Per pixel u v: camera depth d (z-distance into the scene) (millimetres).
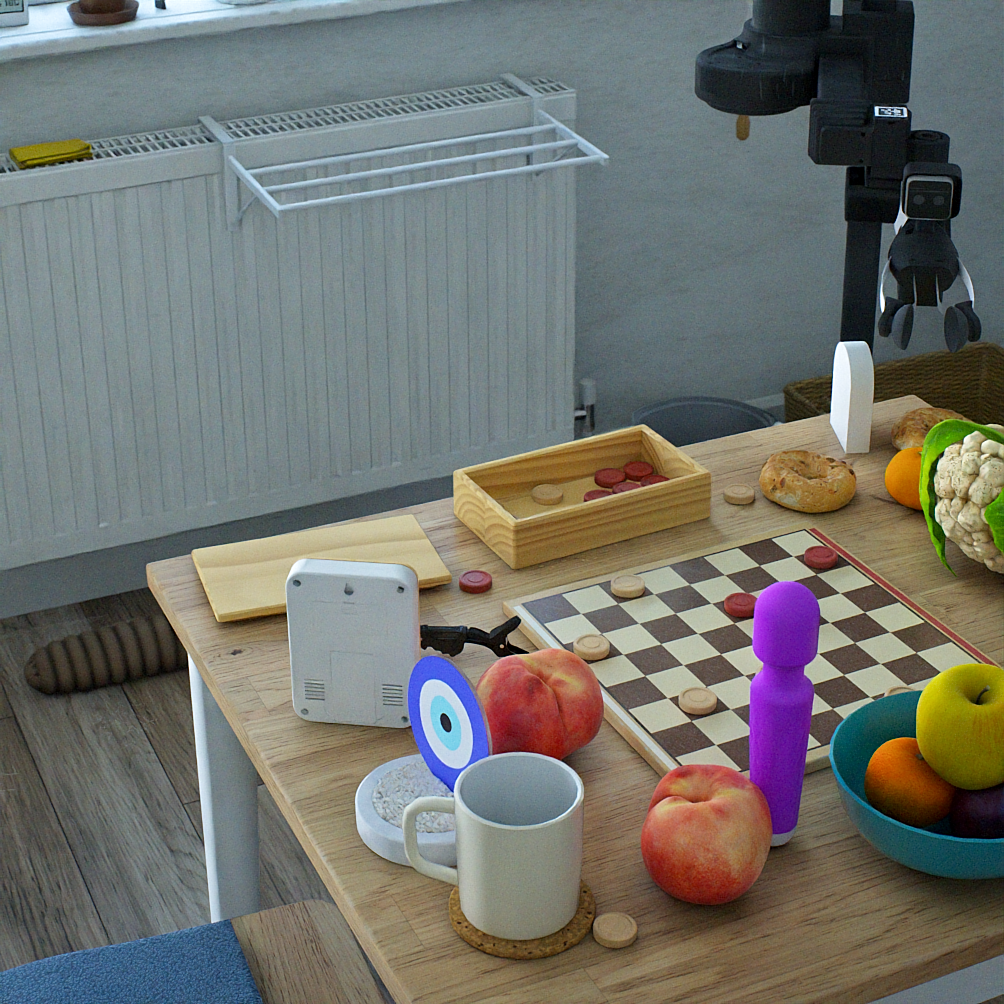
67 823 2573
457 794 1237
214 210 2818
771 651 1258
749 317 3415
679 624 1578
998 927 1246
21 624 3036
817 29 2106
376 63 2976
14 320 2761
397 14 2961
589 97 3138
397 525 1734
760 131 3286
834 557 1652
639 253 3280
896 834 1256
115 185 2741
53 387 2813
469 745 1333
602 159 2763
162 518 2957
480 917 1244
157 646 2865
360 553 1691
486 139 2847
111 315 2811
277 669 1555
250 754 1477
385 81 2993
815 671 1508
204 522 2987
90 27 2776
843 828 1347
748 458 1865
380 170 2724
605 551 1712
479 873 1228
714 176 3283
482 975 1224
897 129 1866
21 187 2690
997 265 3592
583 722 1393
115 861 2498
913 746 1312
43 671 2816
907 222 1892
